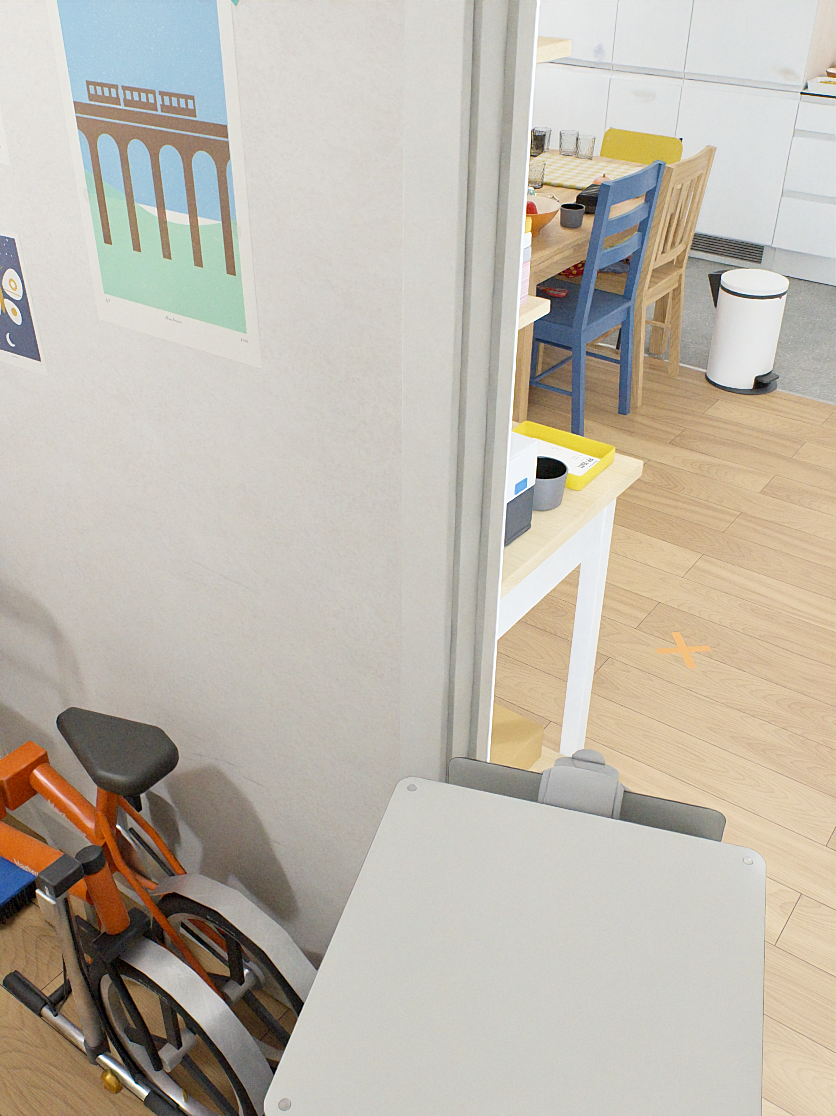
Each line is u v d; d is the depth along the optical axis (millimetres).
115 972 1648
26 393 1655
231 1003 1821
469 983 1084
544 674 2872
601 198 3468
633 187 3562
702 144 5504
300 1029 1039
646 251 3952
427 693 1388
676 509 3606
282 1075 1000
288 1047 1023
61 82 1306
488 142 1029
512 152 1047
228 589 1572
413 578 1308
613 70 5619
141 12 1183
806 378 4528
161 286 1364
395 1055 1018
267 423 1362
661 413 4226
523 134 1053
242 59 1132
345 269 1176
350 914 1152
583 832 1253
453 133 1007
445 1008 1060
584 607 2117
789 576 3278
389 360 1197
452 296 1090
